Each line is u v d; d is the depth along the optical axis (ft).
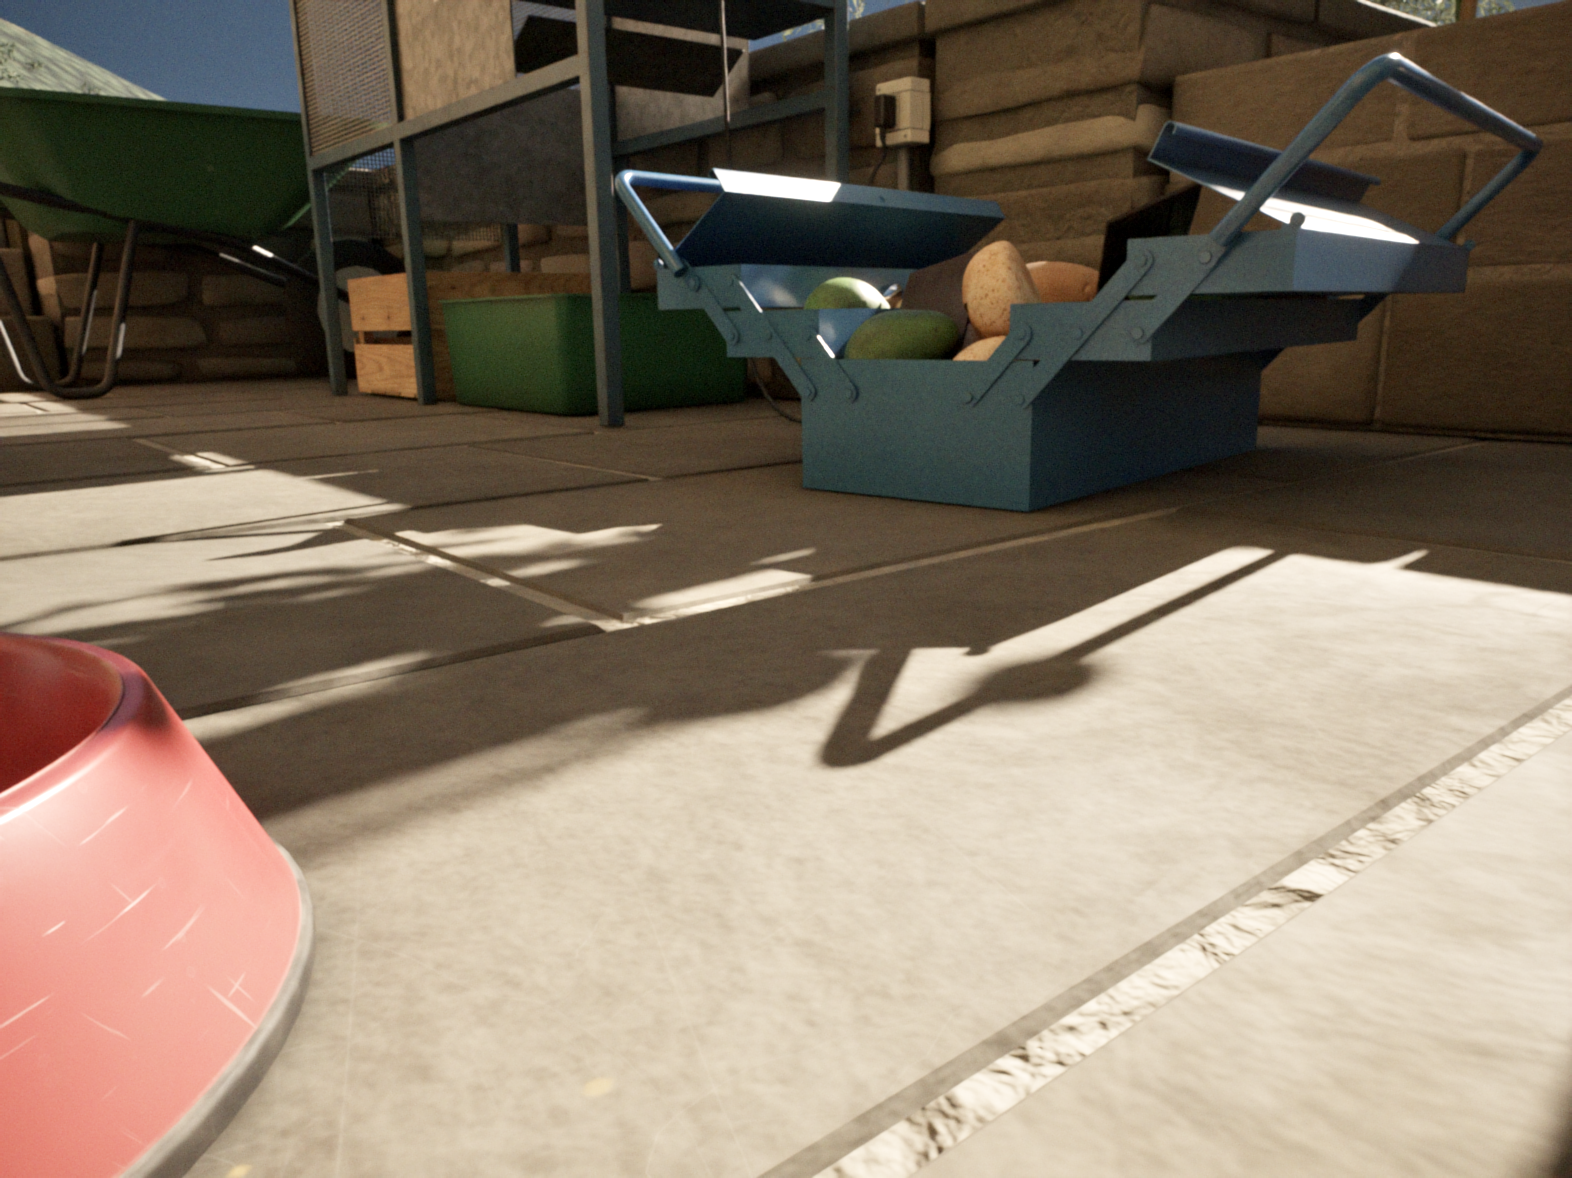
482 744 1.193
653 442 4.144
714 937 0.811
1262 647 1.483
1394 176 3.767
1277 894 0.874
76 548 2.324
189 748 0.764
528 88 4.781
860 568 2.012
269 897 0.750
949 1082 0.664
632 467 3.447
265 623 1.702
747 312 2.929
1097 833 0.962
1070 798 1.033
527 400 5.552
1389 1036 0.686
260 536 2.427
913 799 1.037
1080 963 0.771
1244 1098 0.636
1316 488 2.757
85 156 7.217
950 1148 0.612
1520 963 0.759
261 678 1.432
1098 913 0.834
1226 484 2.847
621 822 1.001
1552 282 3.476
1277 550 2.077
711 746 1.175
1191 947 0.804
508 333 5.556
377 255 9.121
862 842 0.954
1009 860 0.918
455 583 1.939
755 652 1.504
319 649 1.556
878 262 3.776
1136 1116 0.623
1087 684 1.348
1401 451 3.422
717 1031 0.704
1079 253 4.599
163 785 0.688
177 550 2.289
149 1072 0.583
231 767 1.144
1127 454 2.833
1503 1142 0.598
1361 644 1.488
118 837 0.626
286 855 0.882
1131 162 4.373
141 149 7.383
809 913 0.842
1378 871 0.887
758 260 3.359
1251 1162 0.588
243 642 1.600
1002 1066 0.682
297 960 0.736
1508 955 0.769
